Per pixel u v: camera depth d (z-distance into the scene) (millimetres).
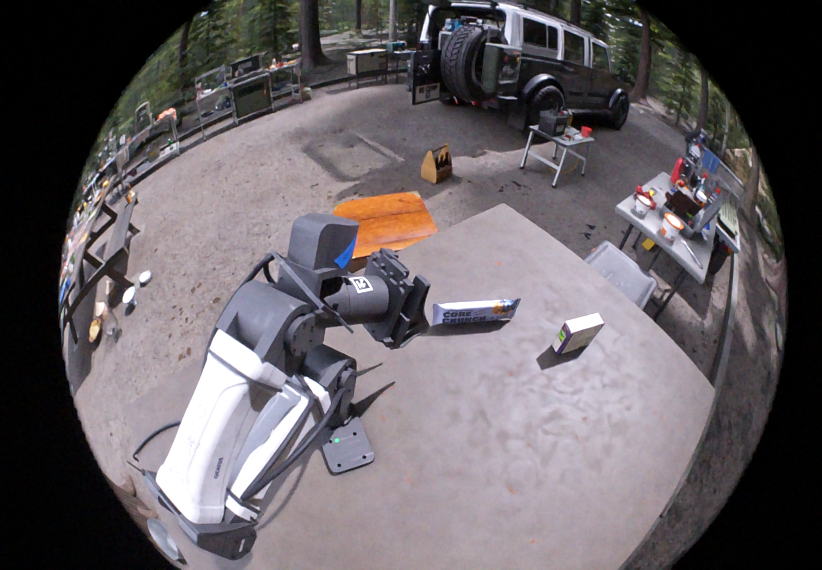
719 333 1760
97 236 1827
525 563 329
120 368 1374
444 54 2019
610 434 462
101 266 1456
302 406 340
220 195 2646
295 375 359
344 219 328
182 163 3376
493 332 599
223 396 216
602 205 2719
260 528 343
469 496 408
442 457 449
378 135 3430
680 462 400
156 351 1516
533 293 665
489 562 335
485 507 396
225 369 225
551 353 572
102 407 1124
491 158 3129
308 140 3396
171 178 3086
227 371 225
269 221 2336
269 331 240
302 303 264
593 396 513
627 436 456
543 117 2486
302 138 3450
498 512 390
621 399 505
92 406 1074
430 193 2605
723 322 1832
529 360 562
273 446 297
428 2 2469
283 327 245
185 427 201
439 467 438
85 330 1480
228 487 244
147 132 2819
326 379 366
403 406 501
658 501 358
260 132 3758
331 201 2504
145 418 415
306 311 271
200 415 205
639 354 568
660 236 1206
